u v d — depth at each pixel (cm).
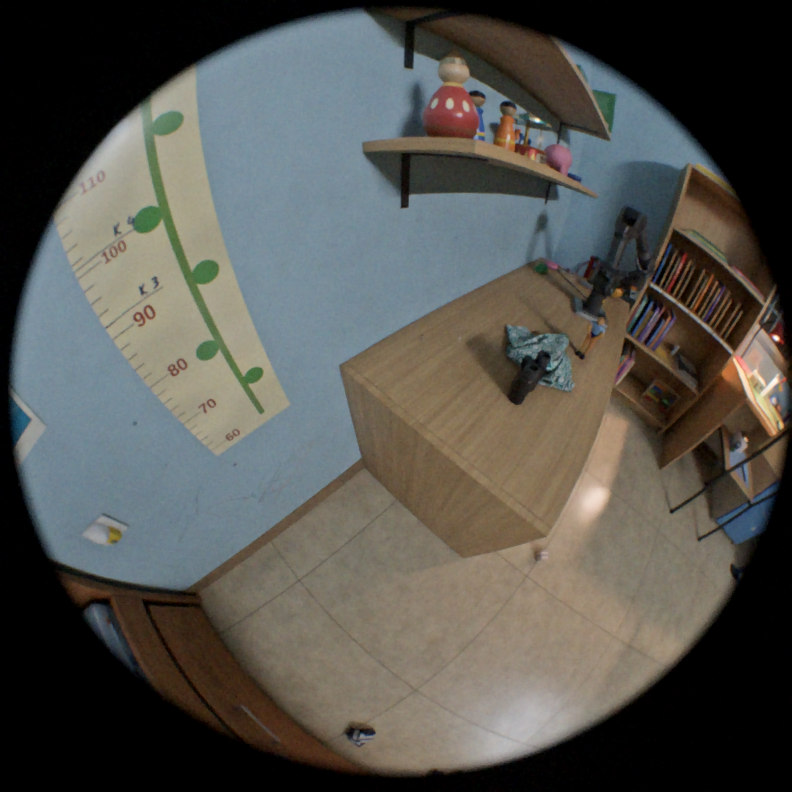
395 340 63.8
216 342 33.1
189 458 39.2
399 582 75.3
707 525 66.5
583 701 29.7
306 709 37.5
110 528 25.1
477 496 44.3
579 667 43.2
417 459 55.2
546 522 35.7
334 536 85.5
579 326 73.3
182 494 41.1
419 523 89.9
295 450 64.4
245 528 66.1
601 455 106.1
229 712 19.4
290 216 29.9
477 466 42.9
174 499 39.7
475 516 50.3
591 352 64.7
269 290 35.4
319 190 30.0
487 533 51.0
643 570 64.6
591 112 29.9
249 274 31.2
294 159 24.0
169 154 12.2
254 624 58.9
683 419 94.8
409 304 63.7
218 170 18.3
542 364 47.5
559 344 62.0
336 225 36.2
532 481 40.7
